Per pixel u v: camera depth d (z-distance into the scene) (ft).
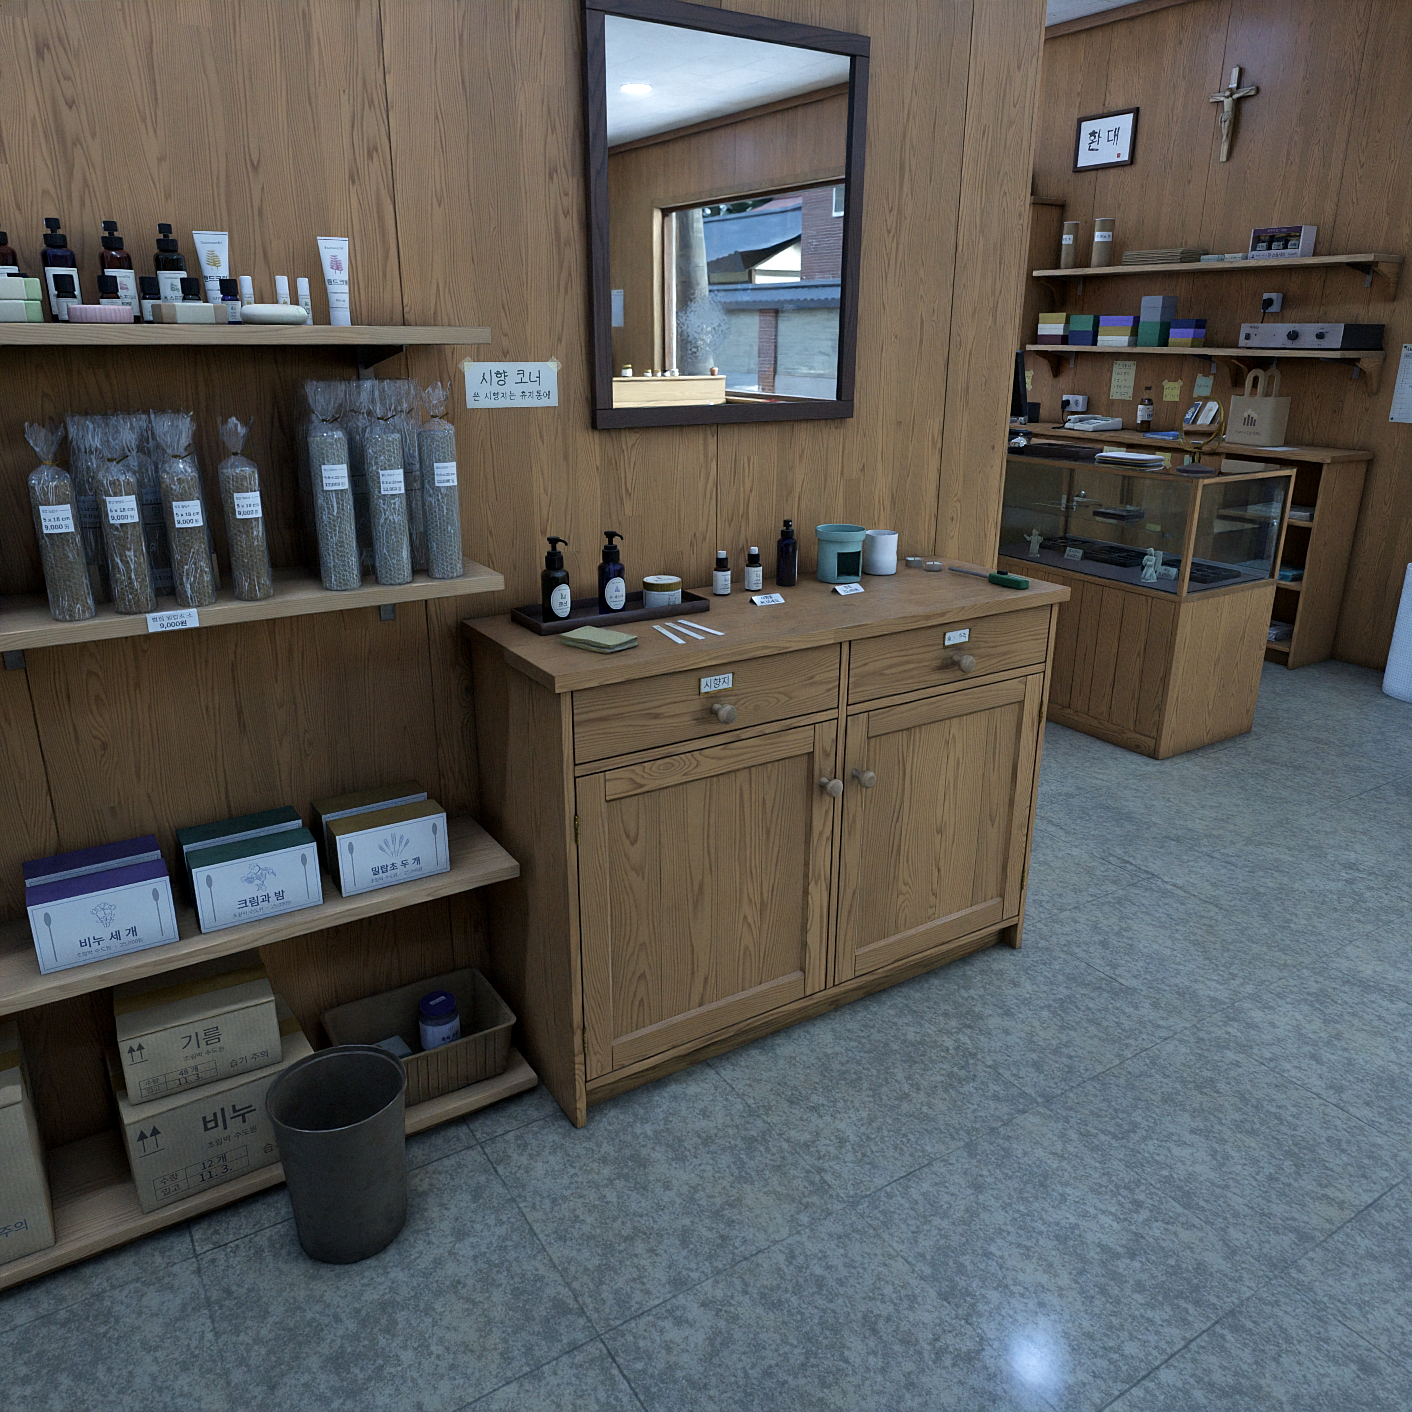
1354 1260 5.451
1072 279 17.854
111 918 5.179
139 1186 5.430
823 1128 6.327
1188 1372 4.858
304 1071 5.560
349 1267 5.371
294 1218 5.663
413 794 6.193
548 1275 5.333
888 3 6.874
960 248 7.713
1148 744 11.859
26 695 5.323
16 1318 5.083
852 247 7.133
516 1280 5.304
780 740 6.351
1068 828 10.170
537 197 6.013
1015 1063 6.901
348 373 5.727
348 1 5.271
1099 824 10.258
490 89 5.730
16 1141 5.067
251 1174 5.754
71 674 5.405
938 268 7.655
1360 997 7.612
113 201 4.980
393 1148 5.352
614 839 5.933
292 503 5.750
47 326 4.324
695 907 6.380
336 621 6.042
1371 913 8.716
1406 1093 6.652
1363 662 15.165
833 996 7.395
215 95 5.082
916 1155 6.125
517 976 6.747
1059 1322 5.099
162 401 5.300
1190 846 9.831
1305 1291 5.273
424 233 5.745
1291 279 15.126
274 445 5.627
